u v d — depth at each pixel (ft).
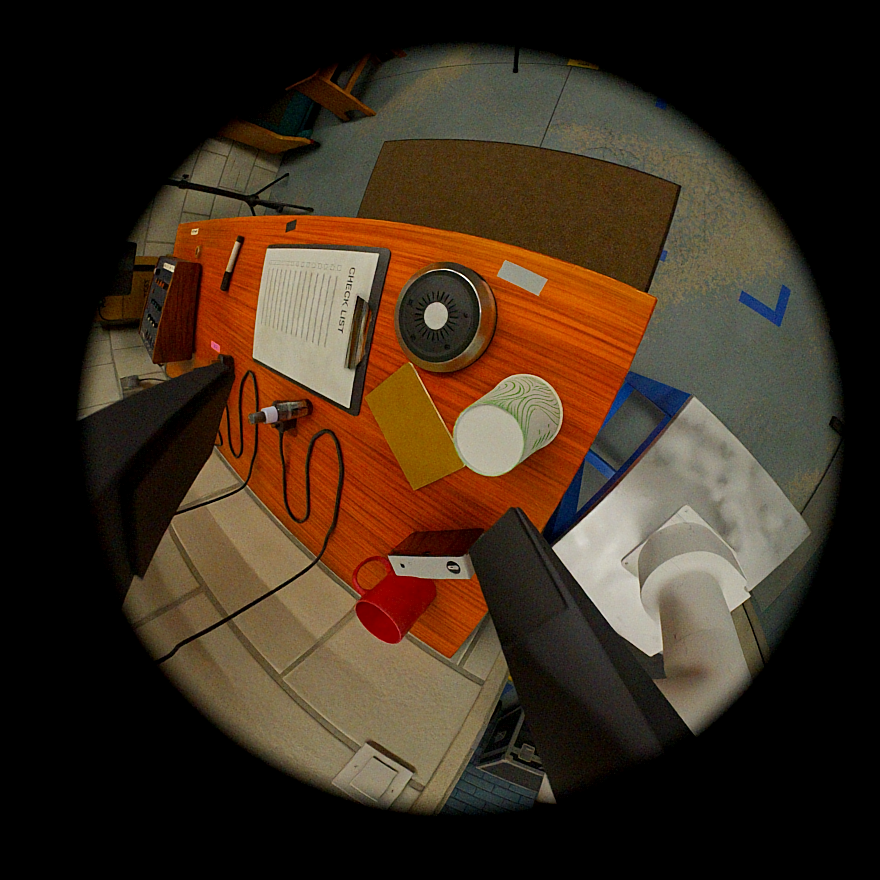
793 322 2.149
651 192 2.571
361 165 4.150
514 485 1.067
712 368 2.815
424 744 1.008
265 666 1.081
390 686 1.260
